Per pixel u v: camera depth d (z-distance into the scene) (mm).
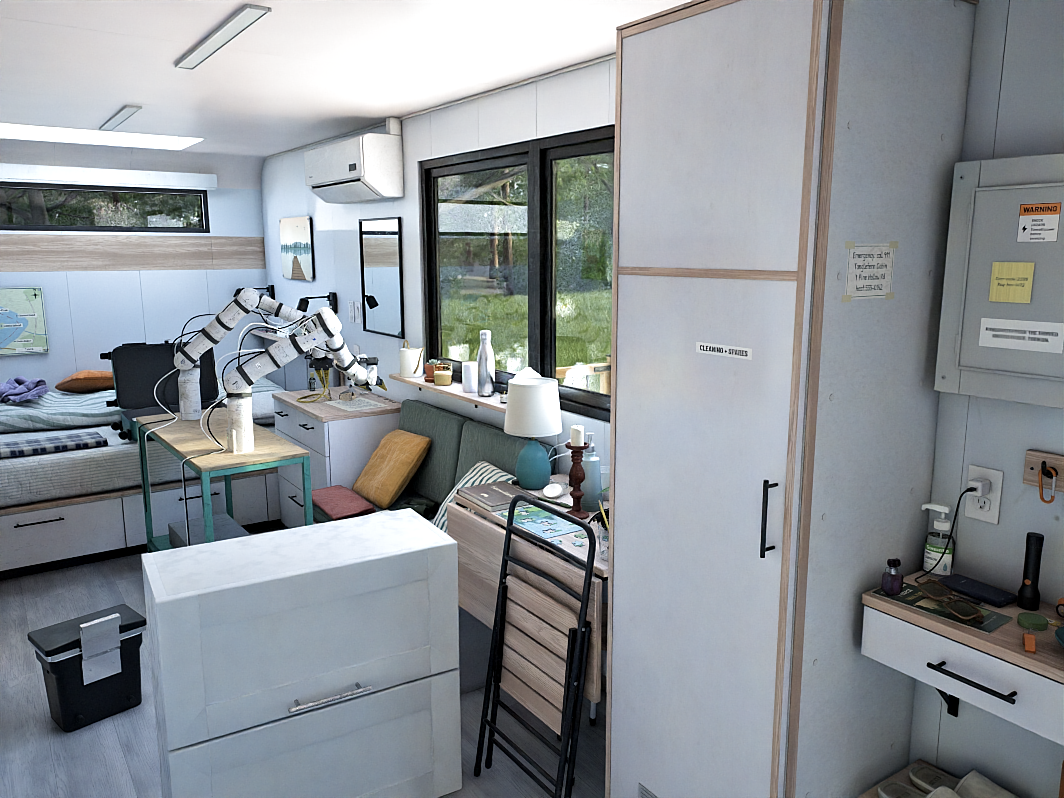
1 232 4836
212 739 2020
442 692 2326
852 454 1645
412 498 3676
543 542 2278
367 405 4039
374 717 2228
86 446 4079
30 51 2547
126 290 5249
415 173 3728
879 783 1844
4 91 3205
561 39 2371
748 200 1575
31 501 3925
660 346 1818
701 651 1811
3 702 2892
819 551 1629
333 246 4643
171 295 5403
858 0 1450
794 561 1591
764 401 1593
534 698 2293
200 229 5455
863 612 1752
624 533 1991
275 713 2083
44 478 3929
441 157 3548
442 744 2353
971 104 1685
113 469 4094
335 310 4689
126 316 5270
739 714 1736
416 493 3757
